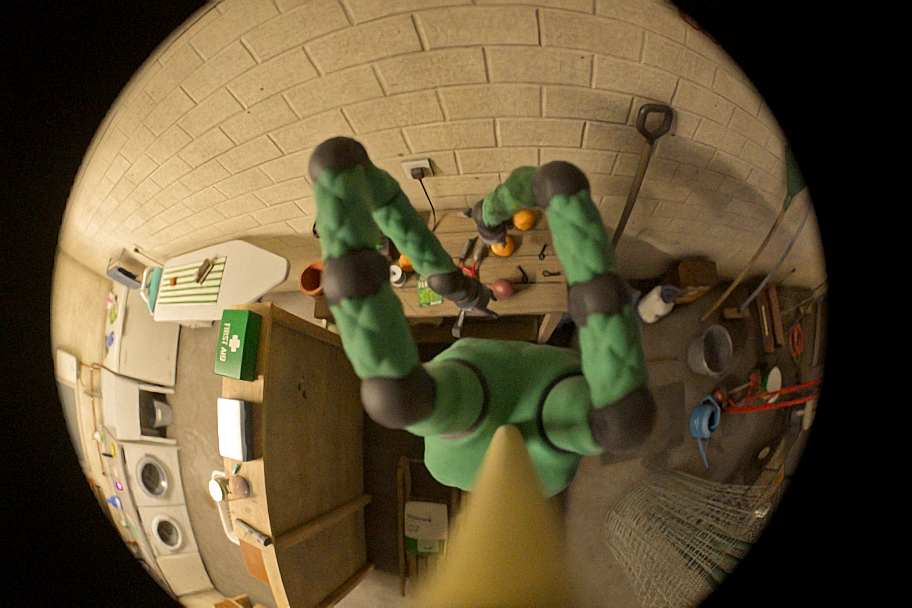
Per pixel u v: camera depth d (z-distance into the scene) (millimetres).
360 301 454
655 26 299
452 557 86
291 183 1030
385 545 1674
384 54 548
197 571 1581
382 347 469
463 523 124
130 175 692
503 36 486
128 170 656
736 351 1505
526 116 738
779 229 821
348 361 1745
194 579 1440
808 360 1147
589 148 821
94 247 1106
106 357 1570
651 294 1528
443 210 1227
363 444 1866
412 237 618
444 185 1082
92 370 1429
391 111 743
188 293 1324
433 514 1420
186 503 1990
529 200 552
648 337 1696
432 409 533
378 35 488
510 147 872
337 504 1449
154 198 912
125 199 822
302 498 1168
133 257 1424
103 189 653
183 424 2179
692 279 1331
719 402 1404
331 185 451
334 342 1517
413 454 1800
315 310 1227
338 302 463
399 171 1007
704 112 499
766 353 1313
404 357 484
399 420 486
